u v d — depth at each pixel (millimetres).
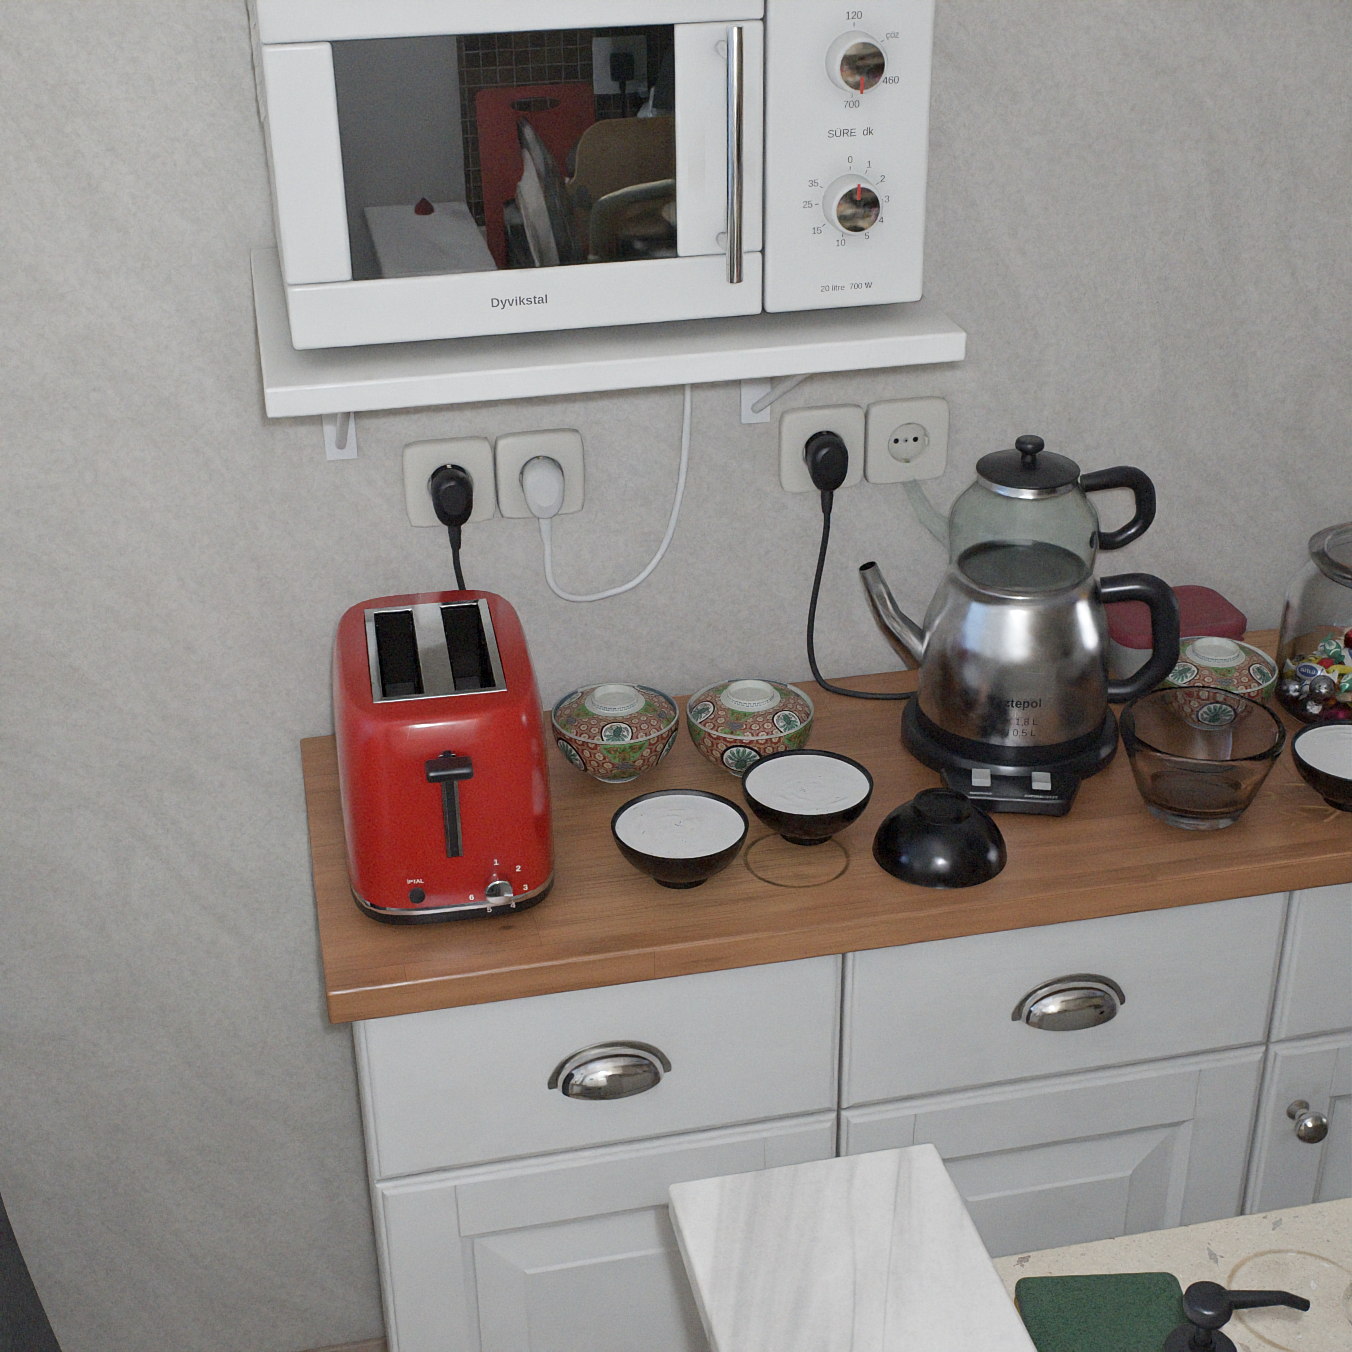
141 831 1915
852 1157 1152
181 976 1997
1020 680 1743
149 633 1826
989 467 1734
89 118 1615
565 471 1826
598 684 1845
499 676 1585
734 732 1760
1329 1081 1837
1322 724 1789
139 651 1831
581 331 1456
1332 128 1850
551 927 1607
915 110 1394
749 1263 1078
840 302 1446
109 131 1623
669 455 1856
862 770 1727
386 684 1727
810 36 1355
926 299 1515
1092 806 1762
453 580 1866
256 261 1631
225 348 1722
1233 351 1933
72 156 1625
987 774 1762
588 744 1753
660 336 1443
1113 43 1769
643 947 1582
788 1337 1031
